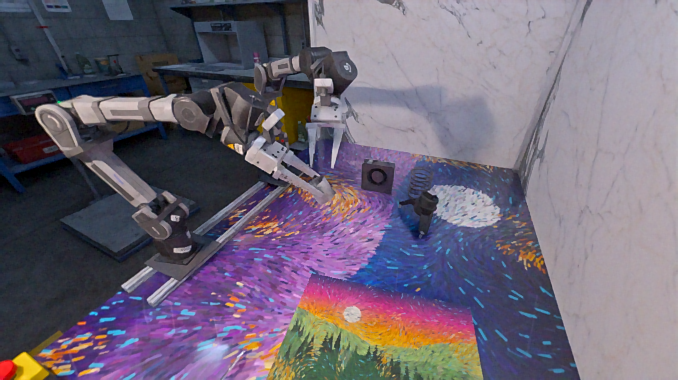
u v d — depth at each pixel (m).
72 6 2.886
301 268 0.695
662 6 0.470
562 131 0.768
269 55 3.156
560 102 0.828
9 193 2.401
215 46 3.078
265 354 0.515
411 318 0.572
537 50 0.914
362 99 1.264
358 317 0.576
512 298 0.611
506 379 0.474
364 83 1.221
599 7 0.707
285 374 0.484
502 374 0.480
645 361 0.356
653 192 0.403
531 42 0.910
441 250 0.743
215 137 3.528
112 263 1.674
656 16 0.480
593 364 0.449
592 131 0.609
